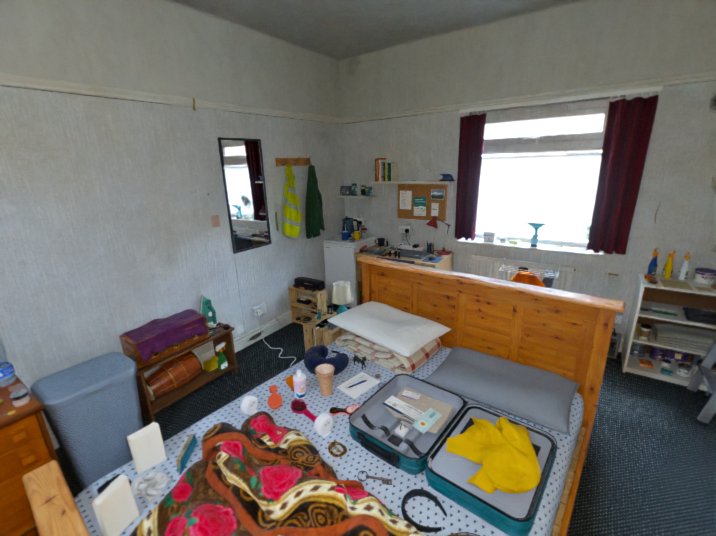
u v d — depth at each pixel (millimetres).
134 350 2262
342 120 4126
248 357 3230
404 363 2026
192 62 2620
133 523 1255
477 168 3283
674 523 1654
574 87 2817
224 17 2749
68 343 2228
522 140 3248
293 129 3550
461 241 3637
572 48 2761
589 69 2735
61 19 1982
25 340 2051
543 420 1590
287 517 1208
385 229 4192
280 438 1491
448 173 3582
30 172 1966
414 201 3868
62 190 2094
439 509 1266
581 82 2783
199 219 2846
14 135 1892
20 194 1945
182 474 1450
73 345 2252
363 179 4189
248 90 3052
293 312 3888
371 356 2191
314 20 2868
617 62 2631
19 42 1857
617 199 2736
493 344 2198
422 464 1369
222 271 3096
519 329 2058
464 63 3234
